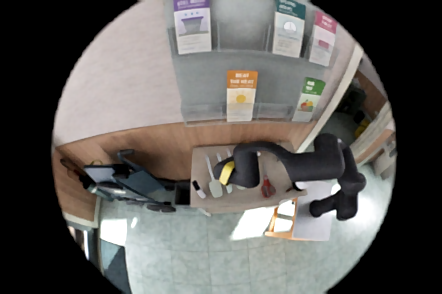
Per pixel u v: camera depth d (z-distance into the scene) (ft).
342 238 3.343
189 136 2.378
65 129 1.573
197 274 3.150
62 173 2.198
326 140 1.004
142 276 2.819
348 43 0.791
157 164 3.222
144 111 1.790
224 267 3.320
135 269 2.930
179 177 4.037
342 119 7.080
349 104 6.992
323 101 1.777
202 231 3.995
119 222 3.880
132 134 2.153
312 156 0.991
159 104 1.730
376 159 4.606
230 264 3.378
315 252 3.297
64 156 2.380
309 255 3.275
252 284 2.921
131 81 1.317
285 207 4.370
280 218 4.168
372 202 3.852
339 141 1.039
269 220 4.157
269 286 2.811
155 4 0.586
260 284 2.896
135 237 3.663
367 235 2.973
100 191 3.597
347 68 1.114
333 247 3.232
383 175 4.335
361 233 3.170
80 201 2.936
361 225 3.395
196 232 3.969
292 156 1.083
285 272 3.054
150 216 4.169
